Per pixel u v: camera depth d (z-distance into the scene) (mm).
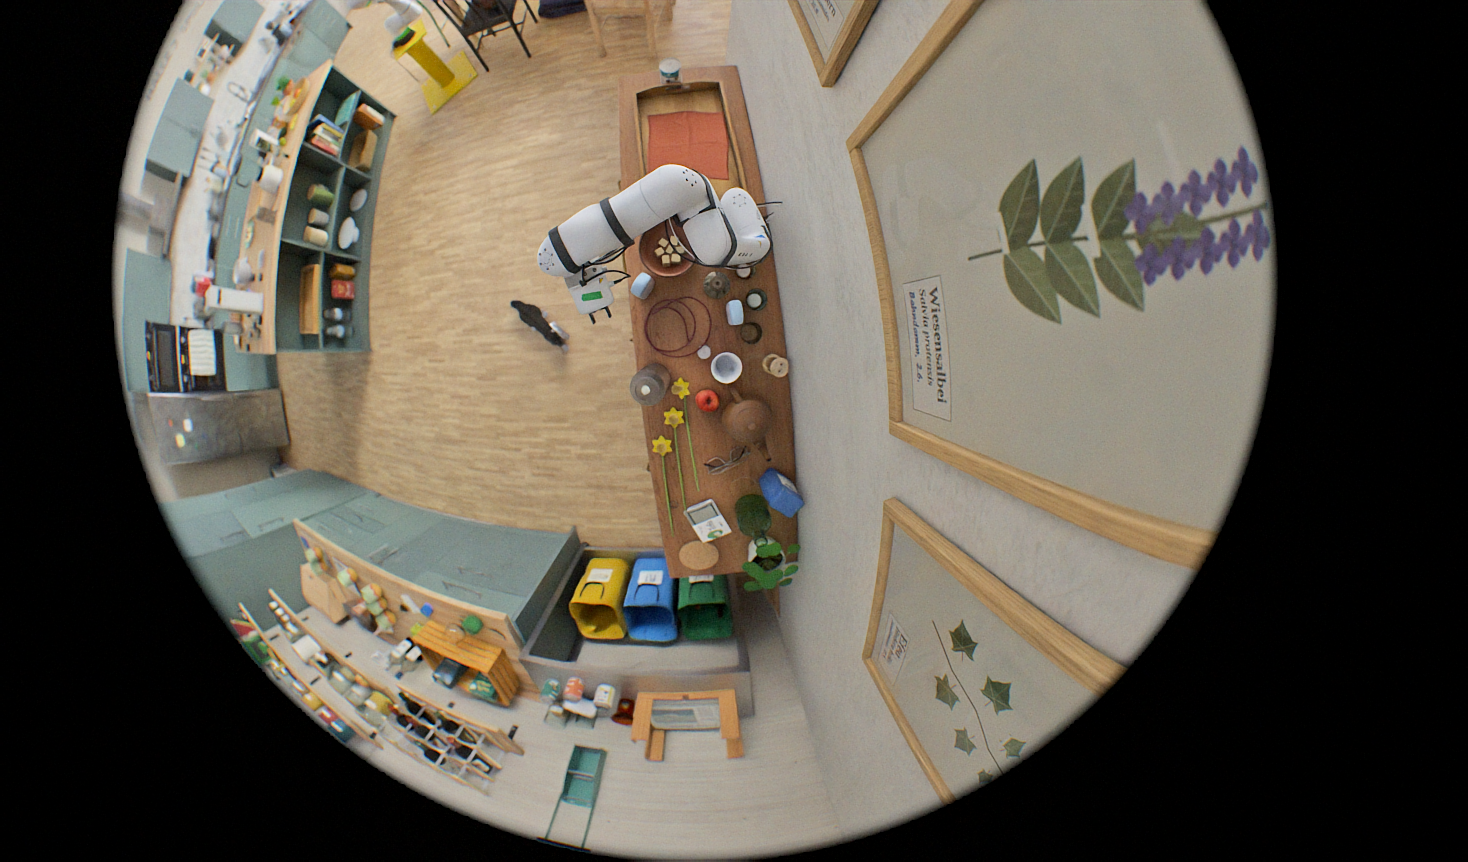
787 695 697
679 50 2039
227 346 1062
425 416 1719
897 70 300
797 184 734
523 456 1698
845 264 544
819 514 714
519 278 1837
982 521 202
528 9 1946
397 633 667
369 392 1731
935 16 209
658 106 1093
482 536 1375
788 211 833
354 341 1665
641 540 1630
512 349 1783
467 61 2066
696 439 960
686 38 2056
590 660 967
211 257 951
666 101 1096
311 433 1655
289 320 1171
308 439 1644
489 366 1769
